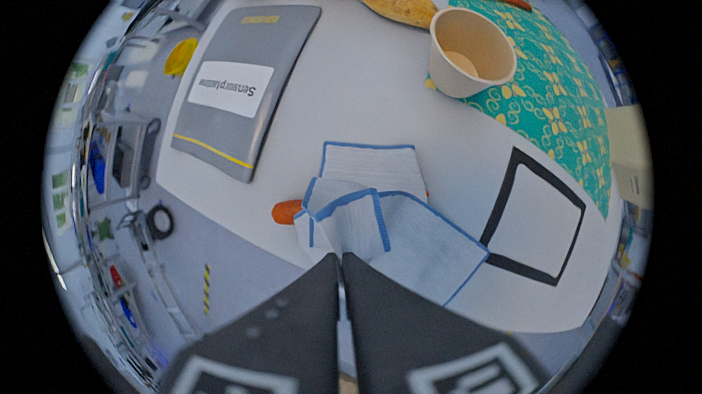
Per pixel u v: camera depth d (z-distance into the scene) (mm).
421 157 244
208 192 295
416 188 230
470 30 159
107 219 1795
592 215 197
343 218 109
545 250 227
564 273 221
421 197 231
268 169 274
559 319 225
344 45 240
